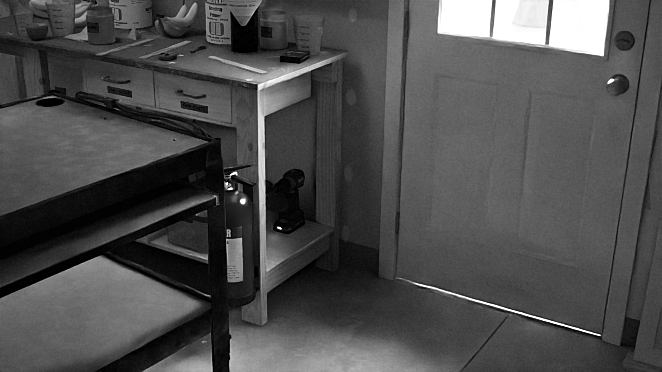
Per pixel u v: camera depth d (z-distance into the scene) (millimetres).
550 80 2913
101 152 1737
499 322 3204
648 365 2916
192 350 3001
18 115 1952
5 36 3404
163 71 2989
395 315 3242
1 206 1482
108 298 1970
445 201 3272
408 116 3239
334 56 3170
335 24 3280
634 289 2984
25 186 1566
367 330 3141
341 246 3599
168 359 2947
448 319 3220
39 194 1533
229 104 2911
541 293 3177
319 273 3543
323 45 3336
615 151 2871
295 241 3352
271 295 3368
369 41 3227
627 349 3043
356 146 3401
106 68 3161
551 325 3187
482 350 3028
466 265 3307
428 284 3425
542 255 3134
